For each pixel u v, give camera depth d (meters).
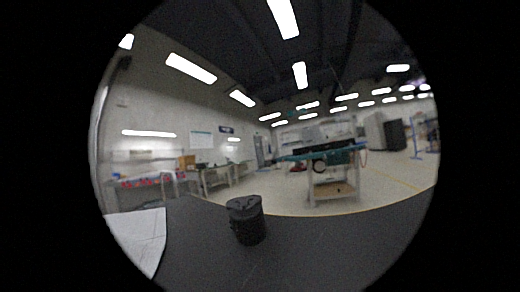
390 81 3.889
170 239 0.089
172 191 1.777
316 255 0.067
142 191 1.155
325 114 6.724
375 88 4.716
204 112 3.101
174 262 0.051
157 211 0.160
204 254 0.078
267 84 5.413
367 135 3.924
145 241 0.058
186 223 0.142
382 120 2.691
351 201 1.030
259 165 5.970
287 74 4.871
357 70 2.556
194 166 1.854
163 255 0.054
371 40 1.137
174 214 0.169
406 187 0.596
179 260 0.057
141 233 0.070
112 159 0.699
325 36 2.239
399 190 0.655
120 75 0.673
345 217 0.109
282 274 0.054
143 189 1.187
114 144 0.764
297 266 0.060
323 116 6.837
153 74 1.465
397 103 3.833
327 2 0.961
